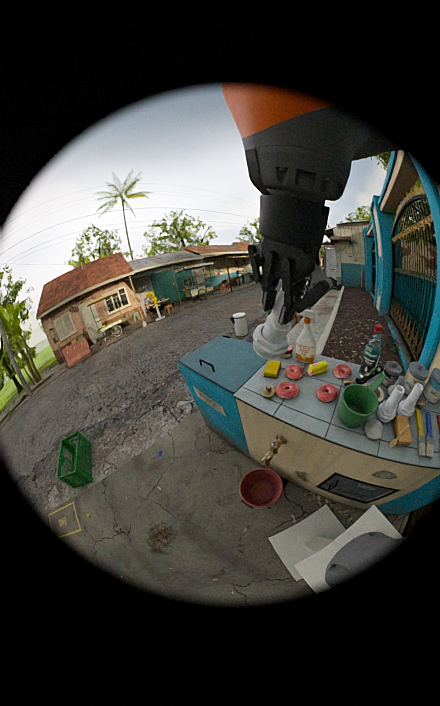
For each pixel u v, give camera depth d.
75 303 4.496
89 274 4.994
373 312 2.079
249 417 0.643
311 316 0.596
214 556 0.298
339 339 1.554
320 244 0.117
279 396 0.555
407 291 0.957
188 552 0.310
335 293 4.478
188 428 1.338
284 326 0.248
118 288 6.153
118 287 6.098
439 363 0.277
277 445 0.482
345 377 0.541
